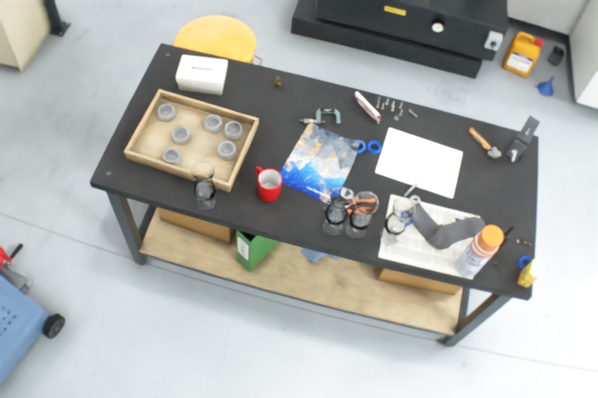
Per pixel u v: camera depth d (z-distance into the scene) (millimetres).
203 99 2258
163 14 3671
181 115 2206
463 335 2339
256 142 2152
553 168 3081
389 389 2406
